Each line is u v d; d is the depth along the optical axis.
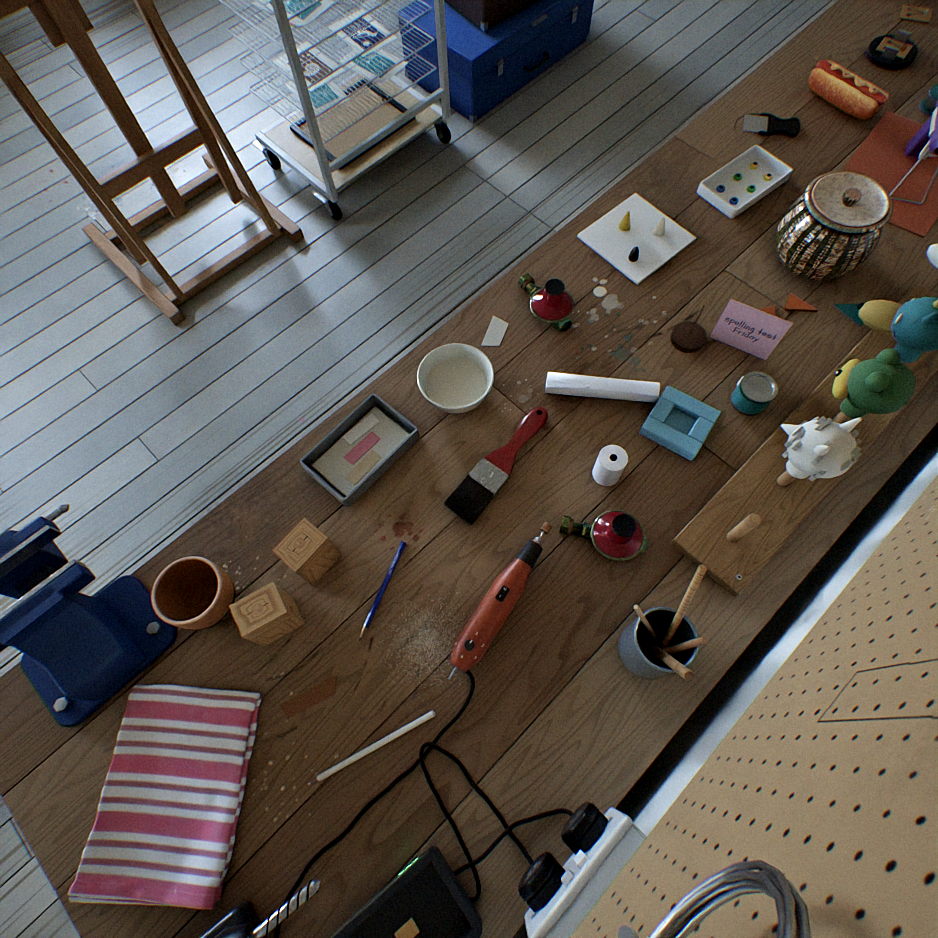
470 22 2.407
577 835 0.638
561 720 0.786
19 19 2.884
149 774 0.765
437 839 0.738
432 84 2.573
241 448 1.971
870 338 0.984
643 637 0.788
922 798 0.300
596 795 0.751
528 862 0.726
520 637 0.829
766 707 0.576
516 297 1.061
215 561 0.885
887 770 0.340
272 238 2.297
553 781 0.759
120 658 0.772
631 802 0.817
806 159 1.169
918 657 0.410
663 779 0.775
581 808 0.670
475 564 0.871
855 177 0.982
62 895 0.729
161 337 2.156
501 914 0.707
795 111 1.221
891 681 0.415
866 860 0.299
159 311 2.202
